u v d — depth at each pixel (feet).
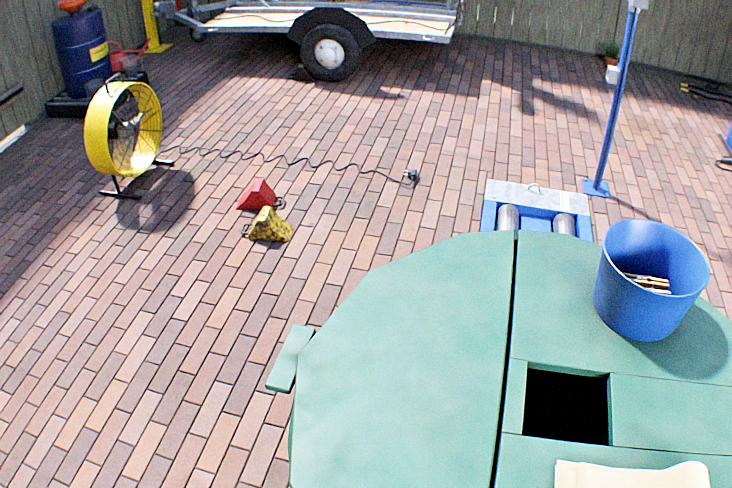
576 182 8.463
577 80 11.944
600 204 7.981
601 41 13.080
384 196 8.085
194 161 8.969
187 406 5.253
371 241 7.283
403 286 1.897
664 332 1.645
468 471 1.352
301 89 11.199
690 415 1.441
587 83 11.889
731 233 7.458
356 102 10.641
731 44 11.857
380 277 1.933
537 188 8.282
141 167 8.454
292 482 1.330
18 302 6.331
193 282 6.680
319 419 1.485
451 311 1.804
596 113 10.568
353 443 1.425
